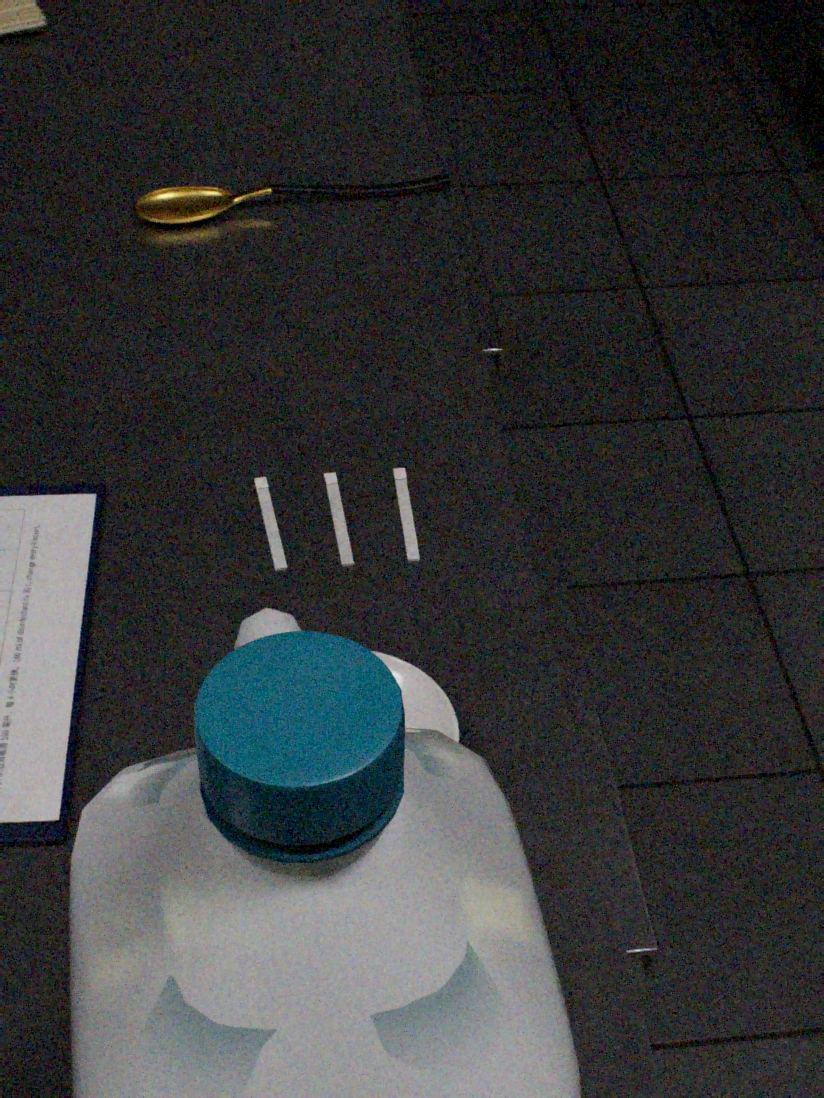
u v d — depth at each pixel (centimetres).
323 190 106.6
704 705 182.9
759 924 162.3
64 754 73.3
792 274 244.3
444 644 79.1
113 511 85.5
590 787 79.0
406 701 74.8
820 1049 152.6
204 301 99.2
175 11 126.8
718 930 161.8
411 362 95.1
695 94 283.4
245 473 87.9
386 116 115.6
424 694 74.4
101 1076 39.1
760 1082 150.1
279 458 88.8
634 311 236.9
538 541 91.4
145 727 75.0
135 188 108.3
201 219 104.6
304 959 37.3
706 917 162.8
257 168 110.3
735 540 202.3
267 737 35.6
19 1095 62.0
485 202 257.4
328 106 116.5
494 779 47.1
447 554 83.6
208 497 86.4
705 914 163.1
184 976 38.0
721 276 243.6
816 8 257.3
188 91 117.8
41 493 85.9
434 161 111.3
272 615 47.8
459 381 93.9
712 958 159.5
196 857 38.5
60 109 115.6
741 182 262.8
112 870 42.1
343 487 87.2
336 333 97.1
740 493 208.6
